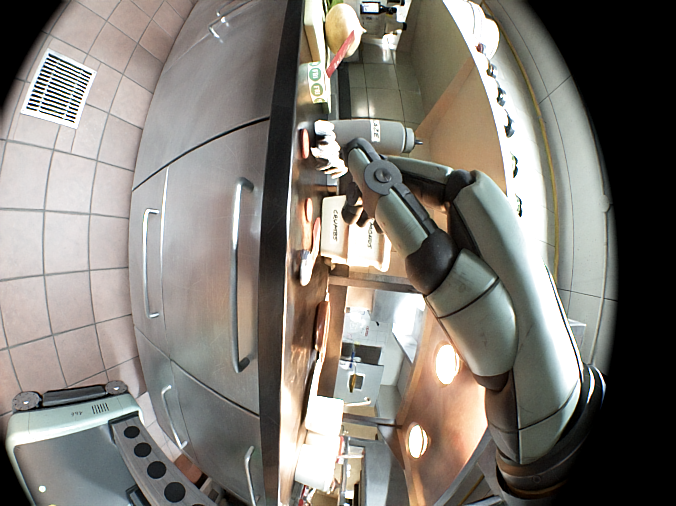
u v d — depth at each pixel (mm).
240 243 255
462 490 512
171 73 336
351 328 3298
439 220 538
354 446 1836
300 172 206
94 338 370
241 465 322
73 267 286
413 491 321
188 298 313
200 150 279
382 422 674
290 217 183
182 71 309
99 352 386
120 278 508
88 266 353
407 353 1673
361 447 1802
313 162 281
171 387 398
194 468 841
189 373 352
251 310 257
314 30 160
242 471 326
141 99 411
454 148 368
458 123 310
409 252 50
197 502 216
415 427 437
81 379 278
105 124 297
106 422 252
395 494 1051
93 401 262
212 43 262
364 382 2697
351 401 2793
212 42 262
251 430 288
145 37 261
